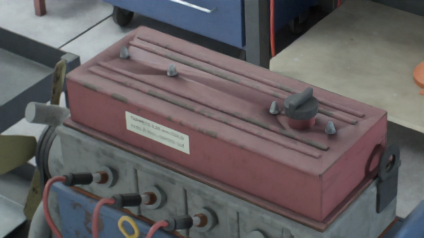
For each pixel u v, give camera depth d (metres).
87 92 1.714
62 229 1.871
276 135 1.595
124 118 1.693
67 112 1.852
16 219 2.597
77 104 1.740
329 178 1.545
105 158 1.733
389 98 3.499
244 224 1.624
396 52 3.718
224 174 1.625
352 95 3.514
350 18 3.900
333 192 1.568
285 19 3.961
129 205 1.633
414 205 3.377
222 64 1.740
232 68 1.731
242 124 1.617
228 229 1.648
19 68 2.494
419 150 3.601
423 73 3.545
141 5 3.989
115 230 1.781
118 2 4.046
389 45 3.754
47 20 4.287
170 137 1.654
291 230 1.568
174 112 1.643
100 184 1.734
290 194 1.569
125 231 1.671
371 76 3.601
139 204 1.653
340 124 1.615
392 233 1.716
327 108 1.648
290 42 4.144
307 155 1.556
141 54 1.773
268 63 3.589
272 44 3.789
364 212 1.634
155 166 1.680
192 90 1.689
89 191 1.792
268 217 1.584
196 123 1.620
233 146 1.590
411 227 1.739
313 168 1.532
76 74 1.727
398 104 3.472
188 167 1.661
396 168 1.672
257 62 3.551
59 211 1.871
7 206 2.620
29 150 1.923
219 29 3.833
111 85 1.702
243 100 1.667
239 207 1.606
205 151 1.626
